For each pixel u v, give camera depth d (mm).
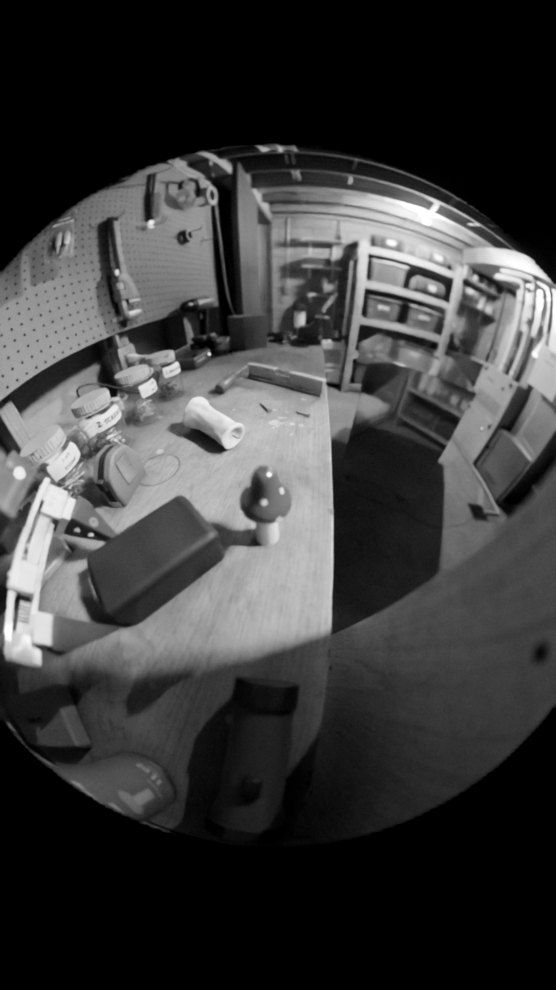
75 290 249
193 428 373
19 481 79
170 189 241
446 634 76
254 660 158
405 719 76
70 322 282
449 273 1201
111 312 379
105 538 184
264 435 369
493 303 1373
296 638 170
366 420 1138
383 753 74
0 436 261
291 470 309
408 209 676
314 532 242
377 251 1300
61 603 173
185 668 150
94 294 304
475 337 1881
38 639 81
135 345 644
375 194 589
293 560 220
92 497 279
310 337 924
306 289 2071
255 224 945
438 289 1405
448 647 71
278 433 372
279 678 148
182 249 509
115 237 233
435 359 1062
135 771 64
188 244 522
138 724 111
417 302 1853
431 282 1386
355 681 162
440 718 53
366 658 156
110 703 118
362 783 69
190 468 315
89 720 100
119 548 171
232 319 745
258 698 106
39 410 363
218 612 185
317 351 793
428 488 1475
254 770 73
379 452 1222
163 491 285
